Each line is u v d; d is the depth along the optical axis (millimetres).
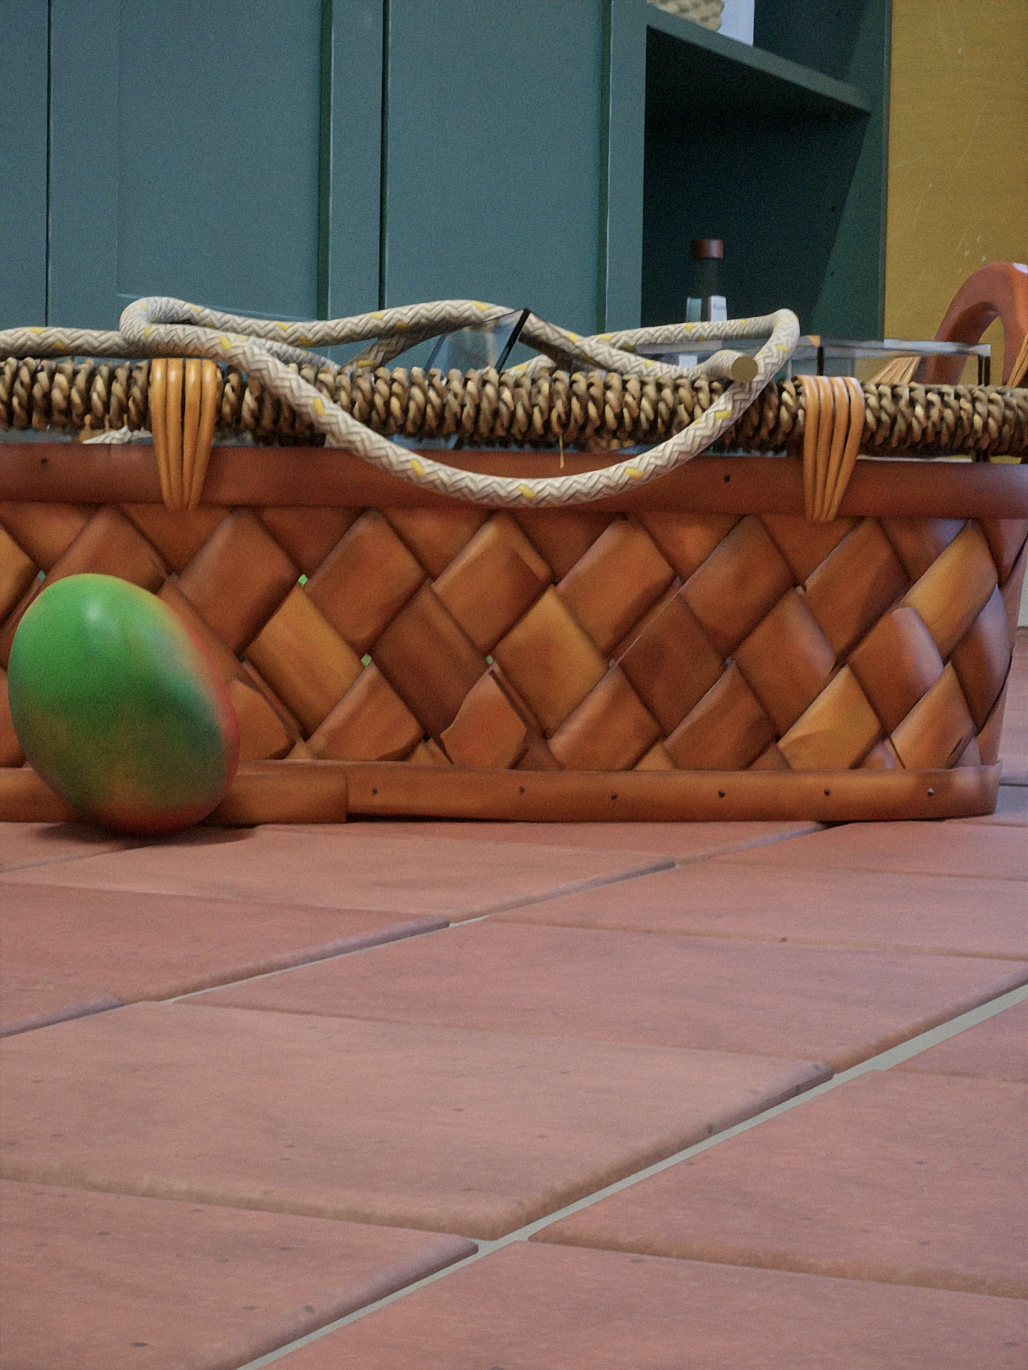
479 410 1000
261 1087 551
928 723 1063
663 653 1029
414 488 1000
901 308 3120
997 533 1066
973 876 905
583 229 2406
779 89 2941
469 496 980
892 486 1039
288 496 993
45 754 939
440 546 1007
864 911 816
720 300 3039
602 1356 380
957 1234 449
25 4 1695
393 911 809
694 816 1040
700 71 2831
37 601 937
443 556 1008
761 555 1031
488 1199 464
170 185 1853
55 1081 554
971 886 876
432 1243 439
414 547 1005
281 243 1978
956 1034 629
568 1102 542
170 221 1855
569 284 2386
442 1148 501
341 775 1010
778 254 3146
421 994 667
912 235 3112
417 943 746
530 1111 533
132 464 985
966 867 925
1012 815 1089
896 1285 418
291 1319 398
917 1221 457
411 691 1014
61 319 1739
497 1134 513
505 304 2284
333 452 993
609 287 2436
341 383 986
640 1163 502
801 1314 402
